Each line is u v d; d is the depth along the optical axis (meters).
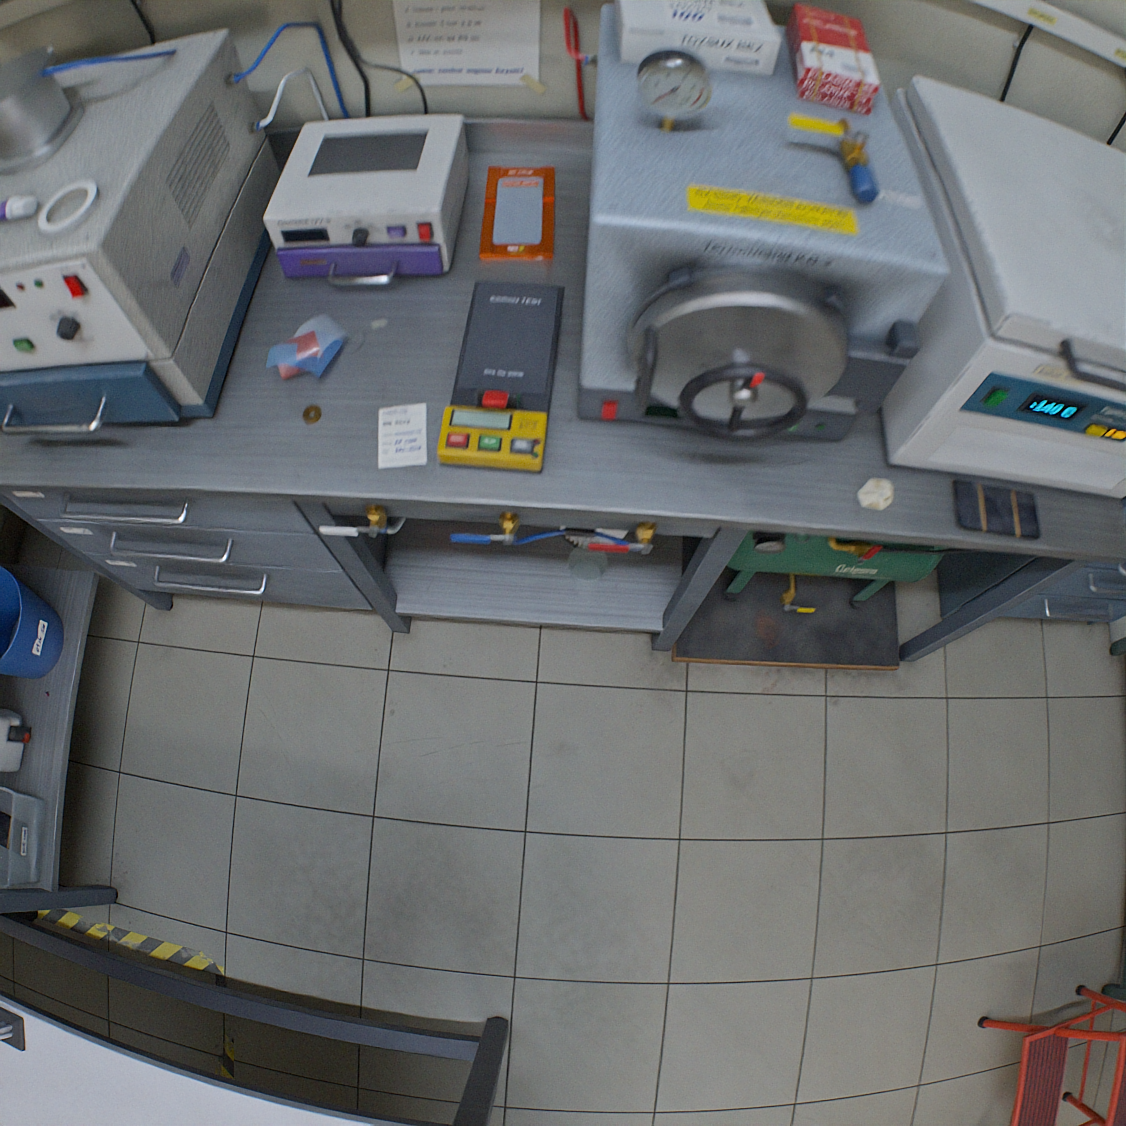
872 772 1.621
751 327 0.670
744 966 1.483
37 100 0.602
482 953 1.501
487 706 1.680
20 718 1.340
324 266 0.989
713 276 0.654
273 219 0.909
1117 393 0.671
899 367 0.703
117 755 1.628
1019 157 0.685
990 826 1.565
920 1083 1.353
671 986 1.472
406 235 0.946
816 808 1.597
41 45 0.799
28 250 0.609
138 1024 1.404
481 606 1.556
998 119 0.710
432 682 1.697
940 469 0.909
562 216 1.064
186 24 0.835
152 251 0.713
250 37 0.882
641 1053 1.420
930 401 0.788
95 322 0.721
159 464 0.933
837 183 0.628
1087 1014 1.185
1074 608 1.535
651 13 0.646
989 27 0.731
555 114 1.058
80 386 0.817
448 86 1.007
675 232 0.609
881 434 0.945
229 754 1.637
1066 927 1.461
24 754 1.330
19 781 1.310
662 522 0.930
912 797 1.598
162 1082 0.763
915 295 0.637
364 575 1.323
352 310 1.008
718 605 1.711
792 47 0.686
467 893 1.545
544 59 0.950
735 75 0.686
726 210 0.609
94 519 1.014
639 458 0.930
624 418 0.926
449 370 0.972
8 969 1.418
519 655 1.717
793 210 0.612
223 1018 1.428
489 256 1.030
